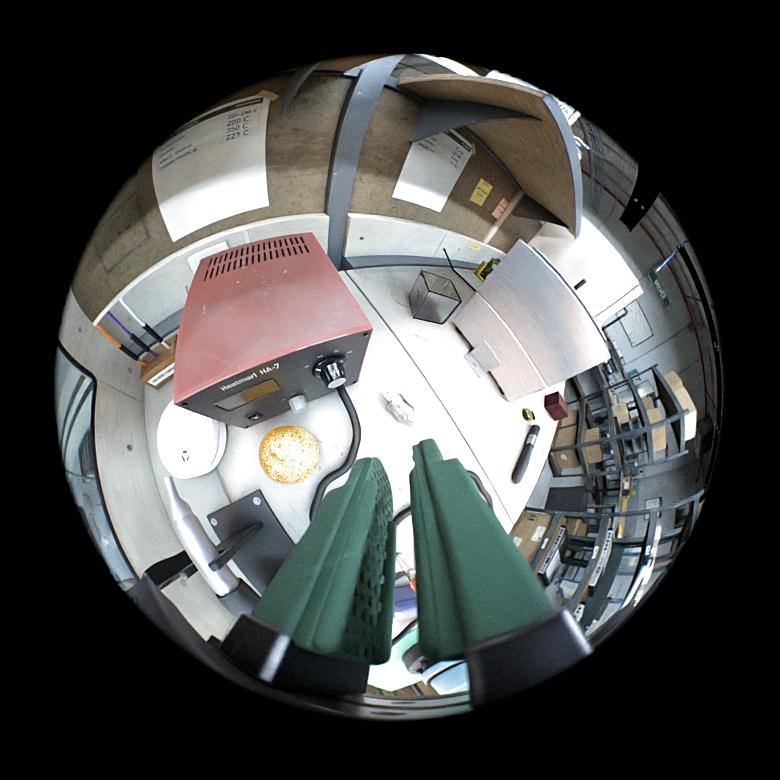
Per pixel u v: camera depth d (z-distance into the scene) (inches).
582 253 12.31
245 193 4.46
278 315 4.29
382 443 8.66
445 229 16.85
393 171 7.78
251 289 4.33
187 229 3.48
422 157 6.74
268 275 4.77
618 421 35.96
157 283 3.80
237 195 4.21
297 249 5.81
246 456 6.24
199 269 3.86
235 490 5.40
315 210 8.82
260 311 4.15
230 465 5.76
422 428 9.67
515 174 7.73
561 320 6.64
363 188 8.65
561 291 5.89
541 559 21.58
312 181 6.37
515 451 11.30
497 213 15.94
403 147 5.57
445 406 10.81
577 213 5.58
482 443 10.57
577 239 11.61
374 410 9.23
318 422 8.07
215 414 4.03
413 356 11.51
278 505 5.91
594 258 10.94
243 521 4.80
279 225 7.65
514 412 12.88
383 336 11.40
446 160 7.21
